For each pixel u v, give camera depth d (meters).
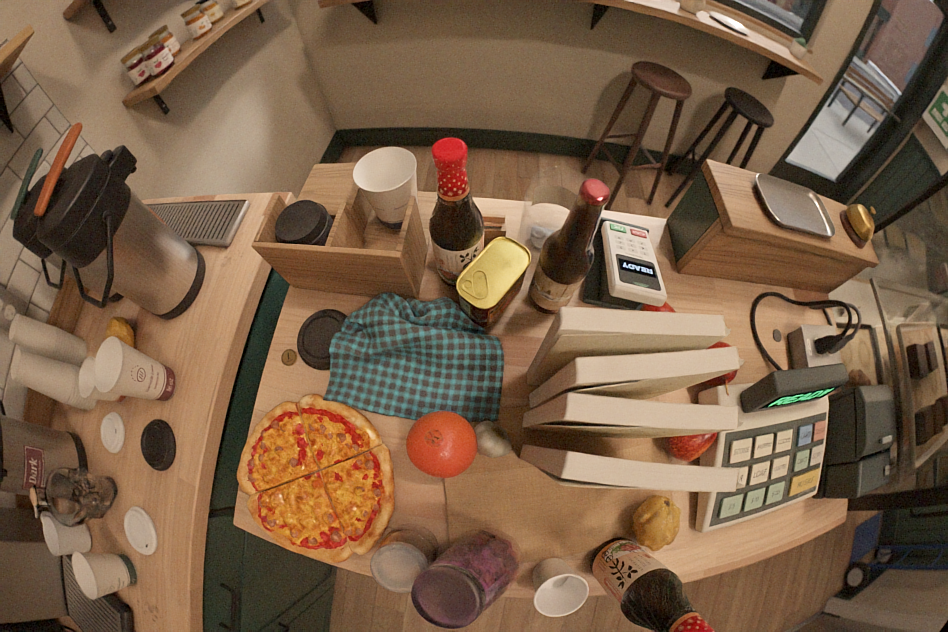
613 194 1.528
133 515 0.315
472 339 0.425
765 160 1.414
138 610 0.223
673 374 0.203
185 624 0.233
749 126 1.118
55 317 0.448
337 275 0.436
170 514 0.334
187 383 0.441
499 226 0.465
